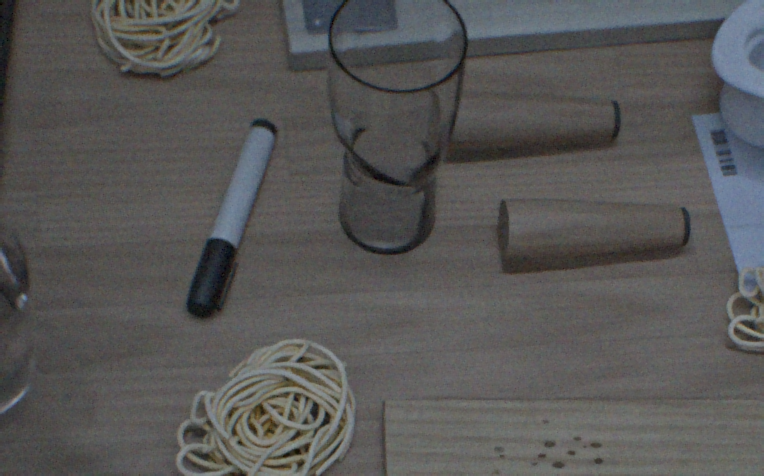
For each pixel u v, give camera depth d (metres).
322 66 1.294
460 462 1.157
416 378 1.201
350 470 1.169
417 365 1.205
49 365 1.180
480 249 1.246
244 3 1.313
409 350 1.209
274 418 1.166
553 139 1.271
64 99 1.265
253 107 1.277
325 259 1.232
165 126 1.264
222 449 1.148
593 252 1.239
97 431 1.164
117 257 1.217
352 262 1.232
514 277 1.239
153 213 1.234
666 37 1.330
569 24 1.309
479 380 1.204
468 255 1.243
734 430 1.184
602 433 1.175
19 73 1.271
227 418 1.160
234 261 1.224
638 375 1.217
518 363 1.212
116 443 1.162
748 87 1.236
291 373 1.168
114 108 1.266
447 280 1.234
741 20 1.266
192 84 1.280
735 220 1.274
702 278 1.253
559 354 1.218
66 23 1.291
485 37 1.298
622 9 1.319
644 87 1.315
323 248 1.235
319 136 1.272
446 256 1.241
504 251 1.232
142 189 1.241
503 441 1.166
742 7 1.269
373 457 1.174
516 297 1.233
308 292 1.220
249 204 1.229
